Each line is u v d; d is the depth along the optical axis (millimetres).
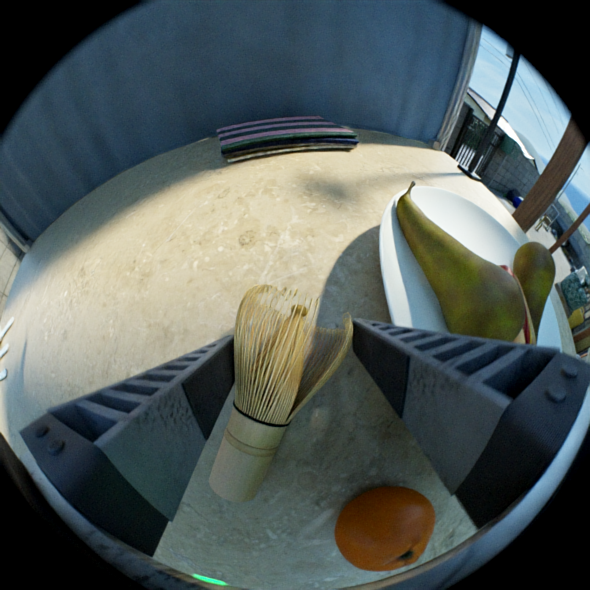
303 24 100
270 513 68
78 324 118
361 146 279
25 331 102
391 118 322
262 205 180
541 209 268
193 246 156
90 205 235
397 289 105
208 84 203
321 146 249
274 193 190
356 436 92
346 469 82
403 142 339
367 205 183
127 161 276
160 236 164
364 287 137
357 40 130
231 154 226
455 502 54
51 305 127
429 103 257
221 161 240
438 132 332
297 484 79
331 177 209
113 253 158
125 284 139
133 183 242
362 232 163
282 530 61
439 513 52
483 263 75
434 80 181
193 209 182
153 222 177
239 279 140
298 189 193
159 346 115
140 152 277
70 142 133
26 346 92
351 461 85
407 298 110
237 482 59
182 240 160
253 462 64
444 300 97
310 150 253
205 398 53
